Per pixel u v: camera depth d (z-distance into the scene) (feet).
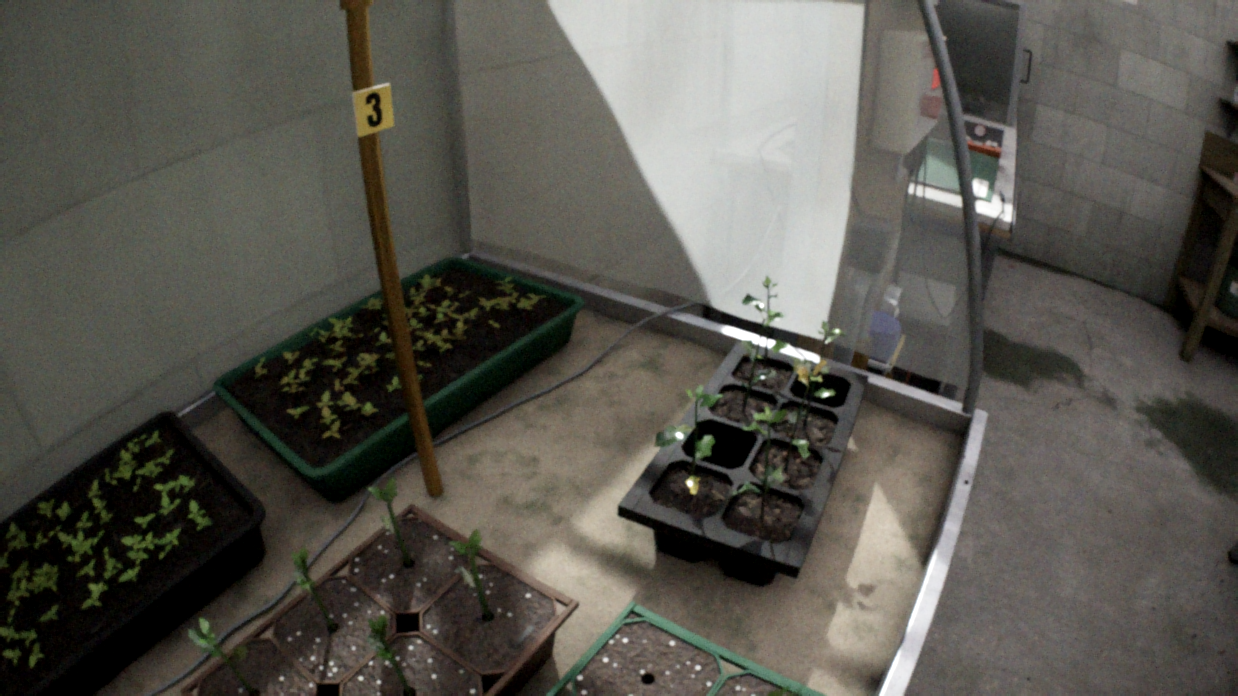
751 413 1.871
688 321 2.505
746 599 1.506
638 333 2.601
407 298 2.547
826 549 1.636
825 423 1.820
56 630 1.045
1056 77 8.549
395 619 1.247
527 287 2.574
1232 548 4.096
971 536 4.969
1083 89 8.327
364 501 1.764
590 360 2.431
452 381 2.038
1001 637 4.028
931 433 2.037
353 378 1.969
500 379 2.206
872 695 1.241
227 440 1.977
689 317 2.527
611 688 1.135
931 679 3.821
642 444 2.024
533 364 2.349
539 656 1.288
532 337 2.217
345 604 1.273
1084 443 5.904
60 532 1.334
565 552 1.650
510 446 2.012
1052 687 3.537
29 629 1.006
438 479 1.786
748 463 1.650
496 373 2.169
